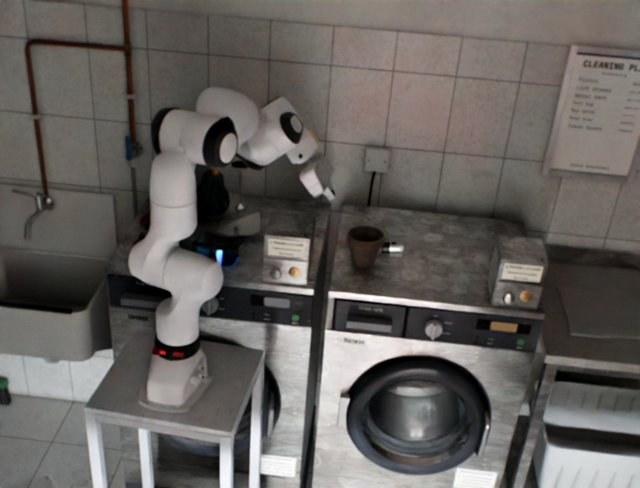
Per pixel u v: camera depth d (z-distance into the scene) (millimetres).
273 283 2461
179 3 2673
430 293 2463
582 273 2944
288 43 2697
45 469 3309
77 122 2931
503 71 2670
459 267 2599
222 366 2374
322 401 2682
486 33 2619
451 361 2539
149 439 2725
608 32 2577
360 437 2689
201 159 1966
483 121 2768
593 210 2898
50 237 3193
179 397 2201
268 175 2962
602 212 2899
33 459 3351
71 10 2716
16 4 2725
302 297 2466
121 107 2882
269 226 2422
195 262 2062
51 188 3083
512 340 2468
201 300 2099
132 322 2592
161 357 2210
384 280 2510
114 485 3258
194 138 1943
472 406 2568
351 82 2745
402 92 2744
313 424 3399
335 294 2448
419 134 2817
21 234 3200
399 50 2670
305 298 2467
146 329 2601
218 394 2271
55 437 3462
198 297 2084
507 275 2365
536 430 2713
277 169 2945
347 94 2768
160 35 2729
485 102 2732
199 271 2053
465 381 2529
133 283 2506
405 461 2741
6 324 2970
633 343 2601
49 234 3186
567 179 2846
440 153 2846
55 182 3072
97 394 2243
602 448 3242
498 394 2588
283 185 2977
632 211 2884
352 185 2947
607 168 2802
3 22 2763
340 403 2640
